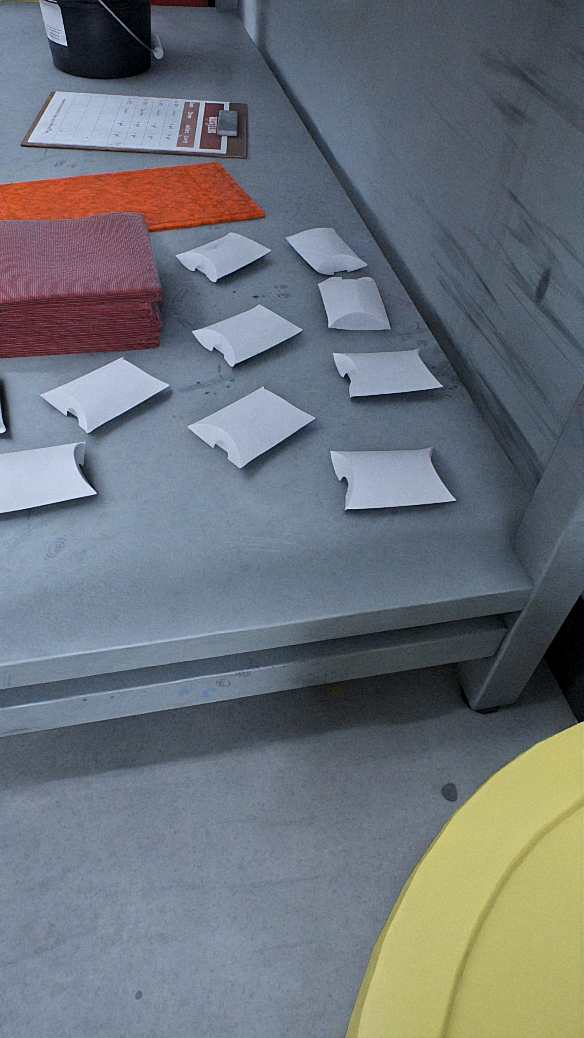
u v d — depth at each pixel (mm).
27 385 638
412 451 591
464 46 740
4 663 448
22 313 637
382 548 535
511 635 564
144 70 1257
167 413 625
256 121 1135
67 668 465
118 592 490
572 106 579
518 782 247
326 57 1198
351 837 583
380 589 508
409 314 767
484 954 215
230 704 657
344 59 1110
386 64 948
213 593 496
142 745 624
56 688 503
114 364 639
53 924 525
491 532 554
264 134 1098
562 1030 204
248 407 607
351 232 891
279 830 583
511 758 640
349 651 541
